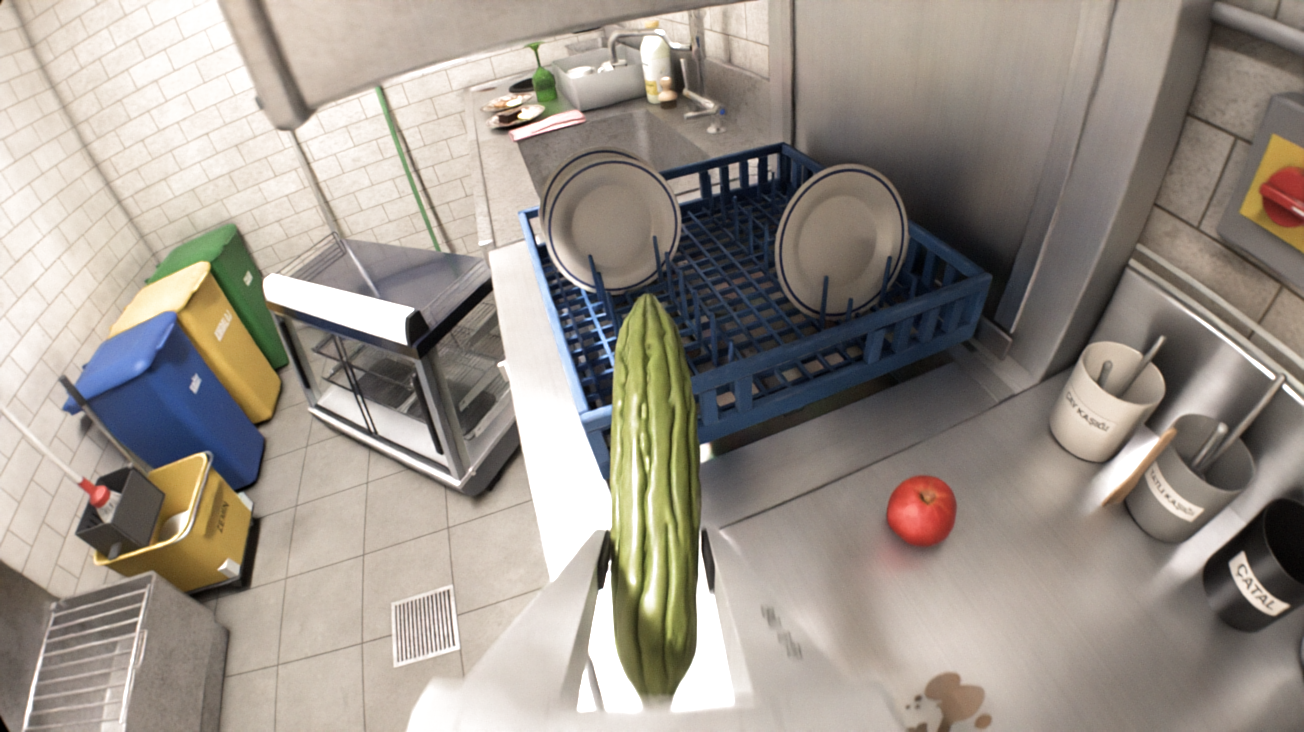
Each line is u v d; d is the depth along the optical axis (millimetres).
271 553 1505
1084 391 433
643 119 1484
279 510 1638
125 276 1728
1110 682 311
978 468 481
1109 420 416
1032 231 490
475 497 1597
